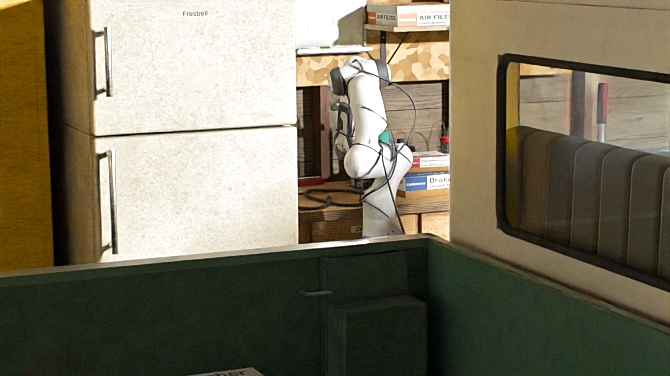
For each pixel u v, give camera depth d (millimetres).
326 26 5927
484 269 3048
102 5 4769
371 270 3203
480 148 3156
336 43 5953
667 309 2565
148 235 4934
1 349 2959
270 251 3155
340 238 5454
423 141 6283
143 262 3061
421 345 3167
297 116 6056
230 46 4949
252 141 5026
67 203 5256
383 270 3214
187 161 4949
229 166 5007
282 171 5082
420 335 3163
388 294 3227
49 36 5340
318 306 3207
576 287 2836
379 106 5128
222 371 3108
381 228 5114
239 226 5051
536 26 2906
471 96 3178
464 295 3140
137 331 3060
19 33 5036
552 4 2845
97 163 4835
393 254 3218
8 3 5008
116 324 3041
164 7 4846
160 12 4843
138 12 4816
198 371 3123
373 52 6029
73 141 5096
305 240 5423
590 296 2728
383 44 6035
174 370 3103
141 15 4821
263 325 3164
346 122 5470
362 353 3117
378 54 6039
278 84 5032
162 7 4844
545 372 2847
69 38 5041
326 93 5990
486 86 3112
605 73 2691
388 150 5110
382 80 5227
